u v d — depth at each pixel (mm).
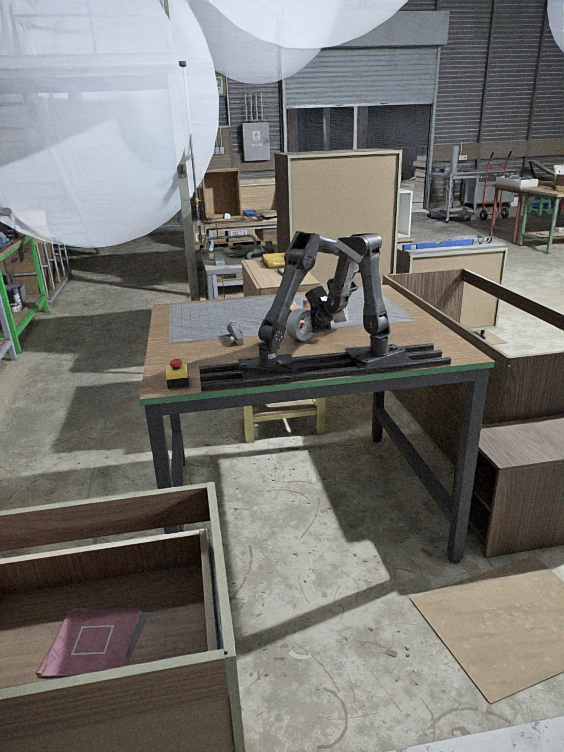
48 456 3101
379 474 2819
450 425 2864
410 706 1688
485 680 1752
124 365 4294
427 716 1657
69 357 4496
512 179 7832
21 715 826
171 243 9046
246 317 2378
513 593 2070
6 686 1073
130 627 1186
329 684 1765
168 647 1141
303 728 1638
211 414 3490
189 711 899
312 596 2100
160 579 1317
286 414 3130
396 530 2424
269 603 2076
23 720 831
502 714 1654
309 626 1973
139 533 2471
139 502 1253
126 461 3023
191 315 2434
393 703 1699
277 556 2304
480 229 9149
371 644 1895
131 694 850
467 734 1604
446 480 2750
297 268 1755
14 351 4470
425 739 1595
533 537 2249
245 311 2458
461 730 1615
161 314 2468
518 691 1715
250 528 2473
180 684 861
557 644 1862
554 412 2428
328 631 1951
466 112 11001
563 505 2204
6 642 1168
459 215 9799
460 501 2091
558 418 2387
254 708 1701
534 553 2263
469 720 1641
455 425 2807
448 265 4152
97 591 1289
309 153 3740
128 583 1309
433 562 2239
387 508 2566
